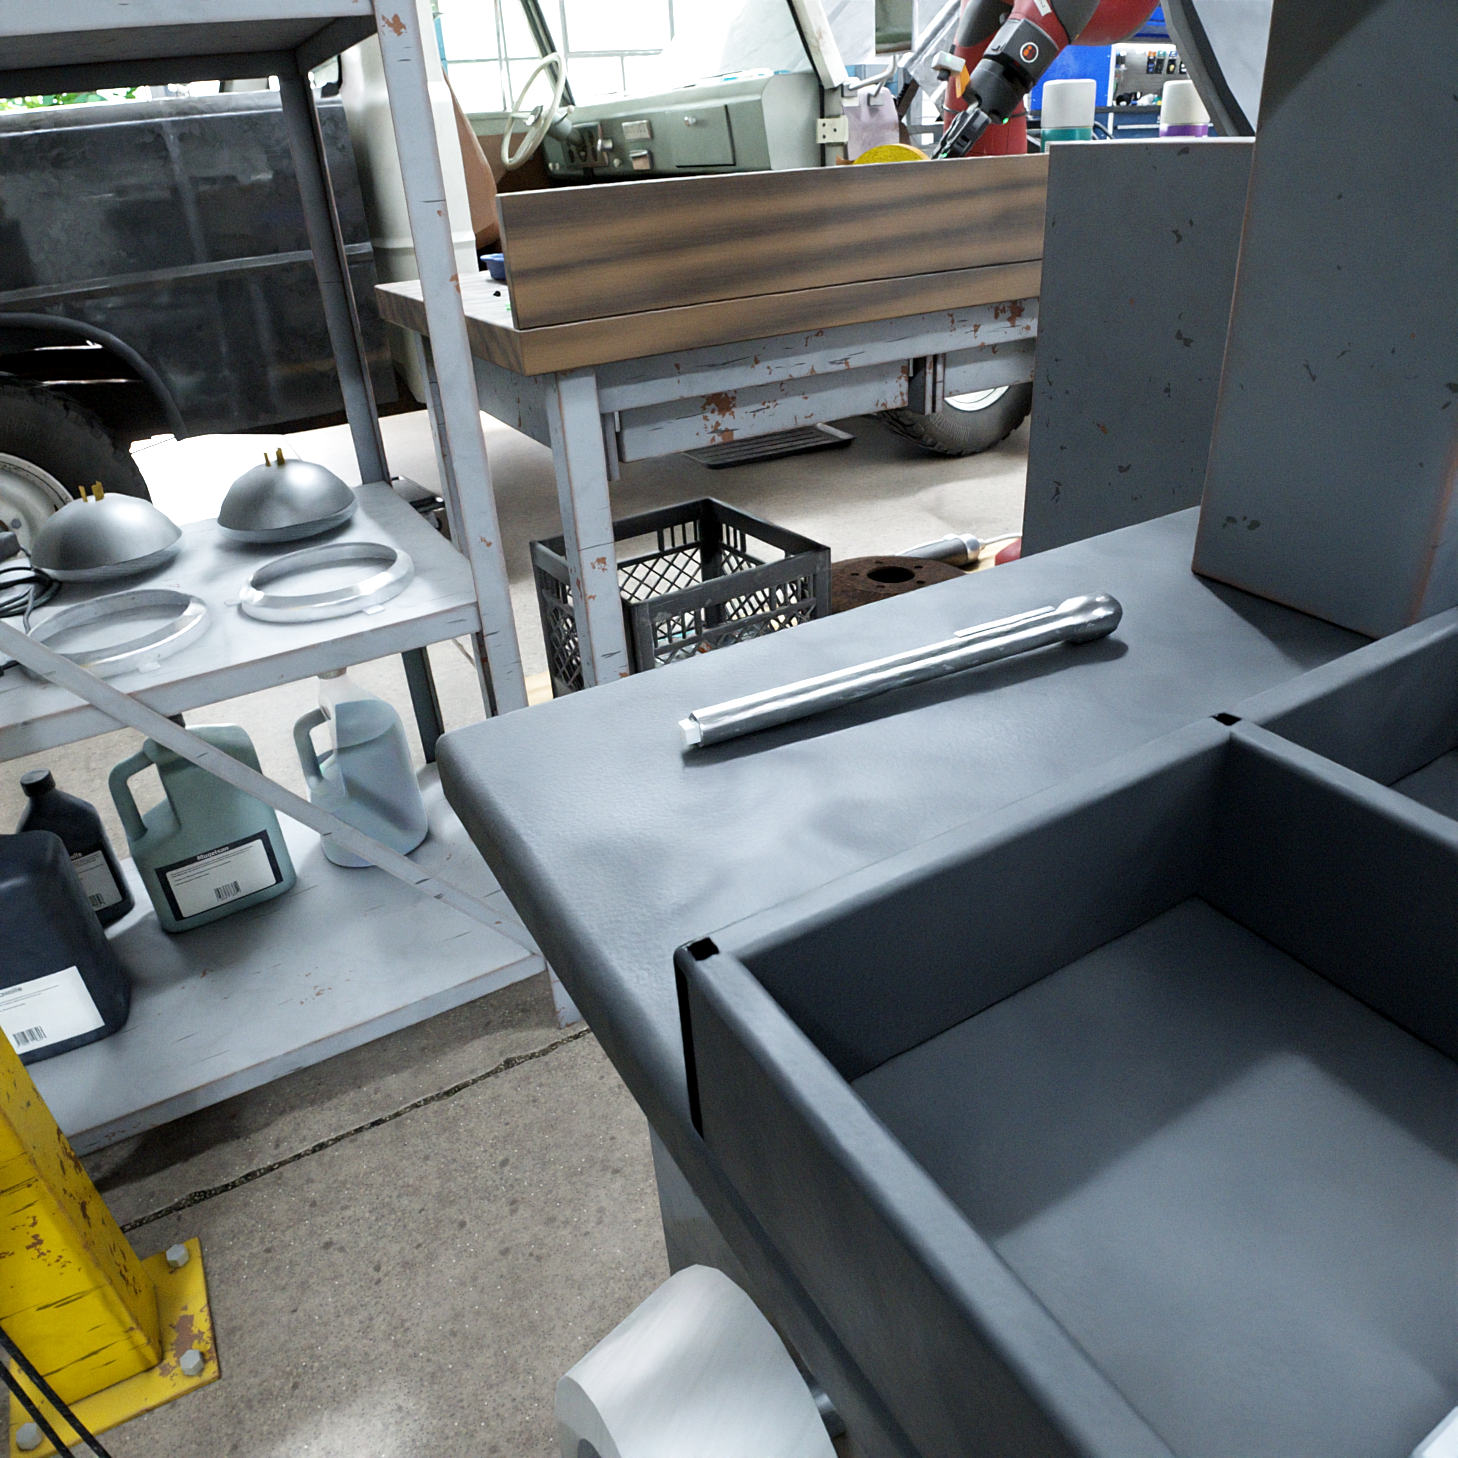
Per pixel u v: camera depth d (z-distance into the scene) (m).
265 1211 1.151
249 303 2.242
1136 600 0.344
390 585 1.091
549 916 0.225
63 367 3.253
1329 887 0.183
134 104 2.019
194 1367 0.975
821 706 0.284
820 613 1.519
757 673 0.313
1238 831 0.198
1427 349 0.269
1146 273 0.562
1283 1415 0.125
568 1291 1.053
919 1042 0.182
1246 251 0.306
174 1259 1.077
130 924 1.397
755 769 0.266
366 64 2.263
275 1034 1.204
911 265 1.164
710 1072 0.152
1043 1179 0.158
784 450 3.686
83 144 1.979
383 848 1.133
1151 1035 0.181
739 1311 0.264
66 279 2.053
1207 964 0.196
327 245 1.340
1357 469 0.297
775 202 1.052
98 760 2.087
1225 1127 0.163
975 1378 0.103
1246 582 0.342
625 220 0.984
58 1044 1.179
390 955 1.316
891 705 0.291
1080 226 0.591
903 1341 0.117
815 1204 0.129
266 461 1.274
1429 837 0.163
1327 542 0.312
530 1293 1.053
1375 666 0.214
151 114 2.024
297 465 1.279
